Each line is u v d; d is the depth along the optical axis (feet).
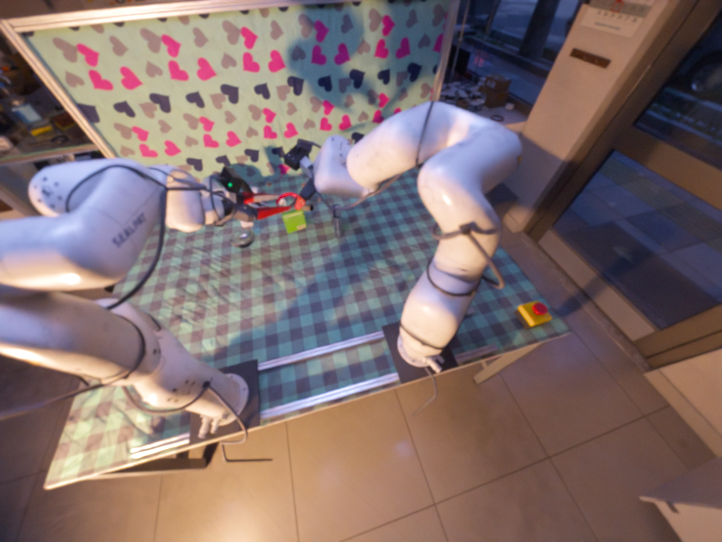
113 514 3.618
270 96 3.527
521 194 6.385
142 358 1.231
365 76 3.638
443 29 3.437
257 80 3.349
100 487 3.807
